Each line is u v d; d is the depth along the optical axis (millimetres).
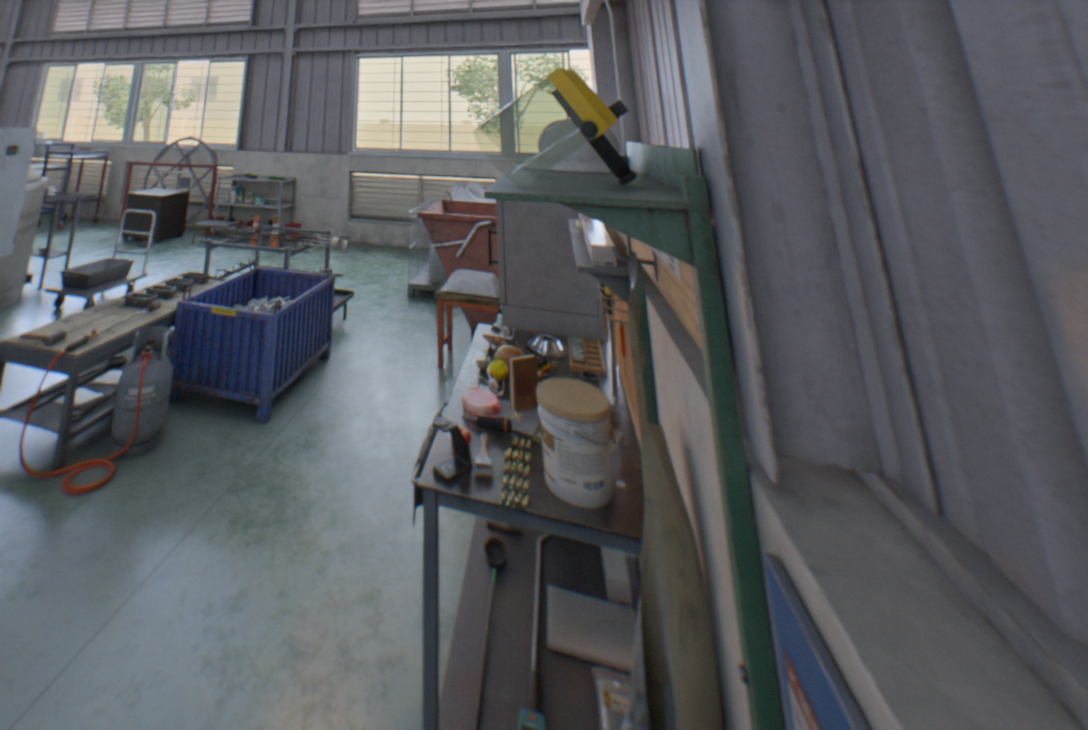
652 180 1074
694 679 815
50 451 2789
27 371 3686
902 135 552
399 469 2695
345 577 2039
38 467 2658
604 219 766
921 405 549
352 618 1868
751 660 588
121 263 5486
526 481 1459
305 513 2374
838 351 628
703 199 724
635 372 996
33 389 3438
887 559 505
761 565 612
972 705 376
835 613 447
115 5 11190
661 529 900
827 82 676
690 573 867
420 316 4929
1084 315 372
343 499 2469
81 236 8182
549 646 1605
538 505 1366
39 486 2518
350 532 2267
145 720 1535
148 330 3090
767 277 668
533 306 2651
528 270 2704
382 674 1678
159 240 8001
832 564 498
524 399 1830
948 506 519
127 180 9136
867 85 611
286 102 9129
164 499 2447
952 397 504
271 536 2237
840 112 650
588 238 1597
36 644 1753
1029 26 400
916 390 556
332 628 1829
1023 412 435
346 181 8385
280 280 4279
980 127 483
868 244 609
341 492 2516
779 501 583
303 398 3388
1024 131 410
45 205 10157
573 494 1377
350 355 4048
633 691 861
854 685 417
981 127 482
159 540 2204
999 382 448
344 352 4098
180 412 3194
